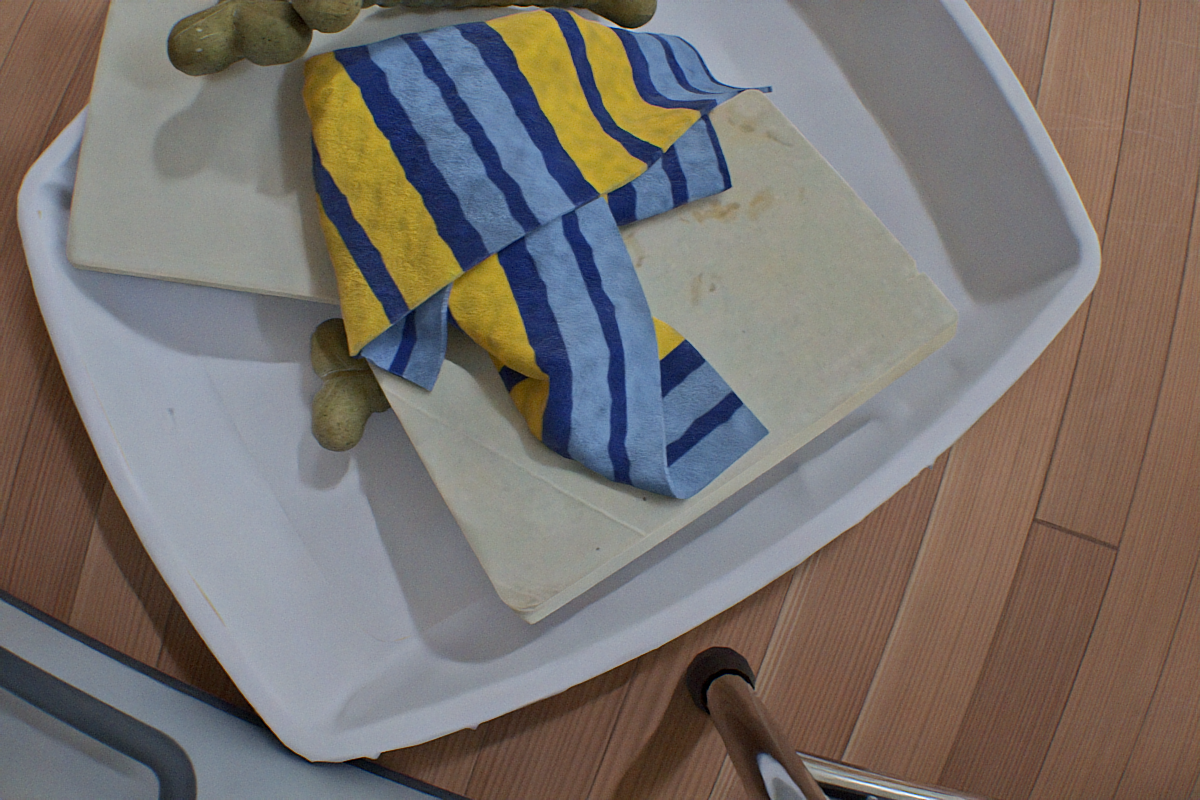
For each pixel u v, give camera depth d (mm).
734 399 331
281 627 376
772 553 349
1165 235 426
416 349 360
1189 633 411
